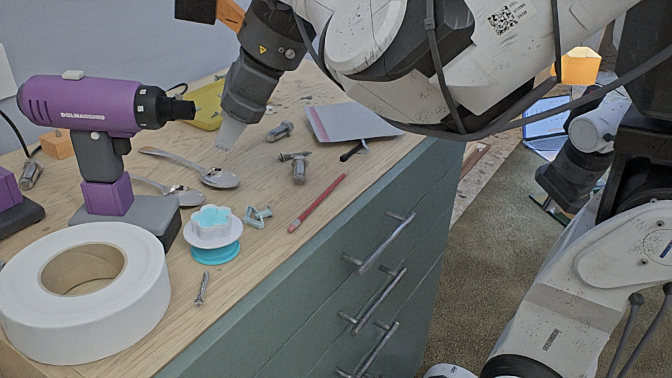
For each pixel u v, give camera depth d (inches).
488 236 82.47
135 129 21.52
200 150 33.31
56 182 29.67
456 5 12.94
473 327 66.64
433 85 15.48
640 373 61.84
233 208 28.14
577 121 35.07
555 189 41.02
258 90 25.68
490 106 14.72
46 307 19.07
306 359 29.34
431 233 42.98
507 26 12.58
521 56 13.00
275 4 22.76
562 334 27.66
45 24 32.05
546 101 109.07
